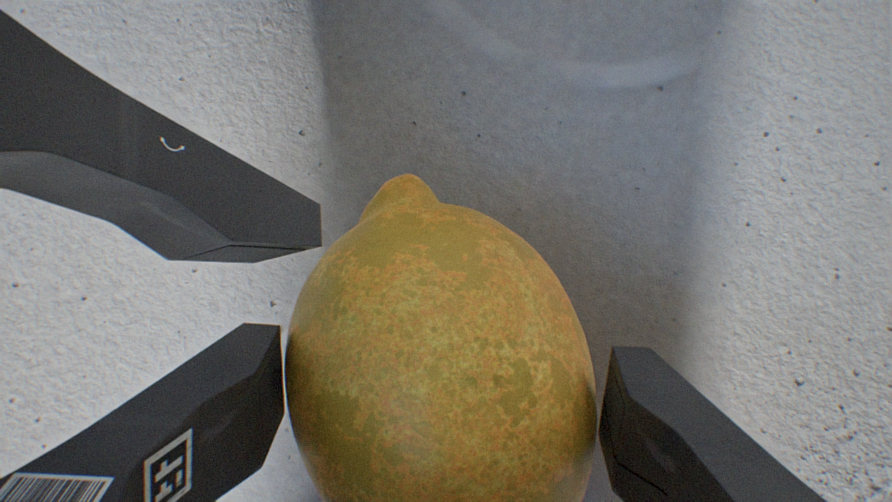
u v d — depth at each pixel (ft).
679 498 0.428
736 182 0.722
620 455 0.478
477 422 0.452
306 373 0.491
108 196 0.386
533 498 0.468
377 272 0.484
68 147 0.340
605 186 0.718
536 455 0.463
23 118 0.327
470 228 0.519
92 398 0.672
